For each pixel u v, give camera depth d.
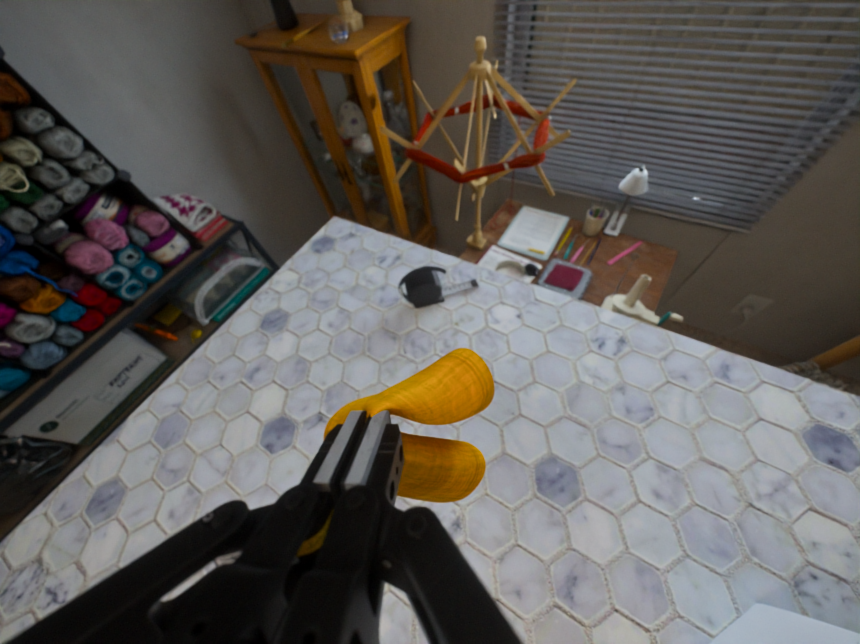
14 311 0.858
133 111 1.152
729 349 1.386
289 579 0.085
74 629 0.062
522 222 1.221
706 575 0.351
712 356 0.483
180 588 0.405
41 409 0.956
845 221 0.897
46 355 0.926
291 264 0.709
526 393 0.487
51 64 0.957
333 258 0.703
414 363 0.538
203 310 1.276
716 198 0.991
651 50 0.800
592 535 0.383
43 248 0.925
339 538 0.075
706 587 0.346
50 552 0.447
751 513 0.376
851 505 0.368
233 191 1.566
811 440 0.408
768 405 0.437
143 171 1.240
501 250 1.162
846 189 0.845
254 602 0.062
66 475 1.071
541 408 0.472
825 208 0.898
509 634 0.056
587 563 0.370
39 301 0.880
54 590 0.420
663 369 0.481
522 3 0.856
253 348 0.596
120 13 1.036
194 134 1.338
